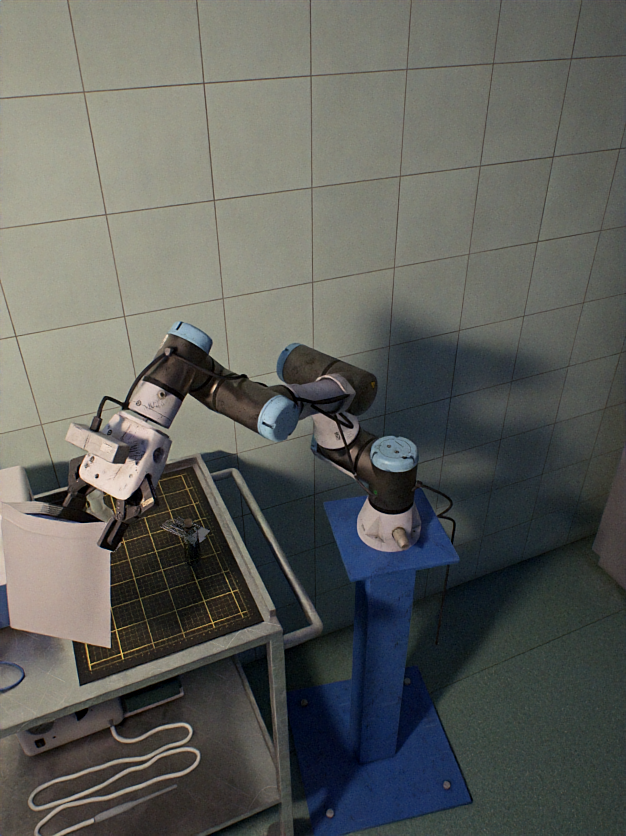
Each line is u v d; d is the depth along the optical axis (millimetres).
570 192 1599
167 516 1329
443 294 1603
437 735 1839
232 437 1569
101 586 907
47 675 1039
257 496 1699
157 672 1043
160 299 1319
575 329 1860
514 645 2093
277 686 1187
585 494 2327
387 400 1709
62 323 1264
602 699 1938
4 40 1002
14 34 1003
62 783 1432
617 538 2163
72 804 1388
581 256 1724
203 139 1194
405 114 1325
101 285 1256
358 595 1500
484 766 1780
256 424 914
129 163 1165
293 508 1775
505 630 2140
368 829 1652
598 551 2262
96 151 1133
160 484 1410
